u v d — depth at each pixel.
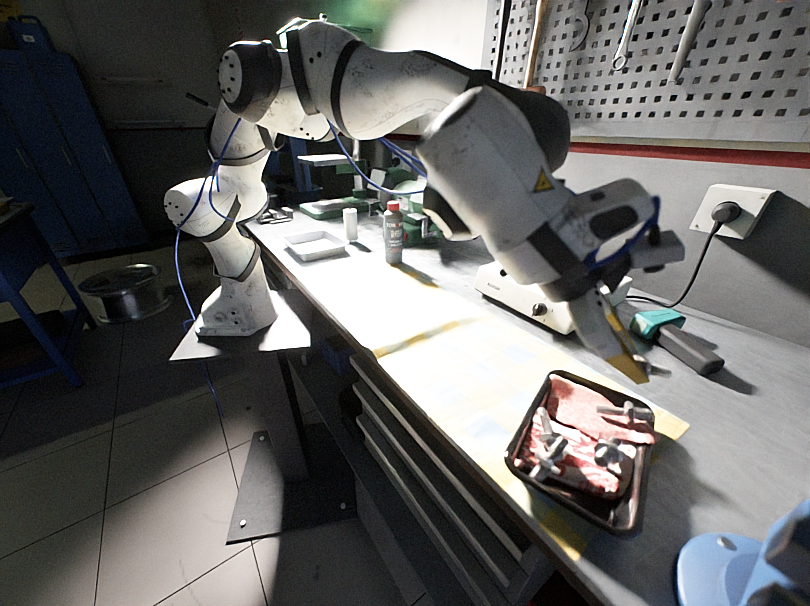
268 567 1.057
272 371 0.983
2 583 1.029
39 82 2.695
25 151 2.814
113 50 3.169
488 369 0.557
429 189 0.353
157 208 3.907
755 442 0.429
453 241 1.140
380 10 1.272
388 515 1.033
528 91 0.336
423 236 0.987
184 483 1.306
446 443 0.464
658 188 0.718
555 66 0.798
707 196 0.623
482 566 0.554
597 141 0.788
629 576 0.306
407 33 1.192
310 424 1.535
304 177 1.721
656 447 0.423
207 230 0.695
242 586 1.015
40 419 1.597
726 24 0.557
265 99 0.474
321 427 1.520
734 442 0.429
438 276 0.890
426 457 0.605
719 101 0.590
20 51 2.576
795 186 0.560
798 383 0.521
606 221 0.259
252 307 0.845
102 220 3.297
